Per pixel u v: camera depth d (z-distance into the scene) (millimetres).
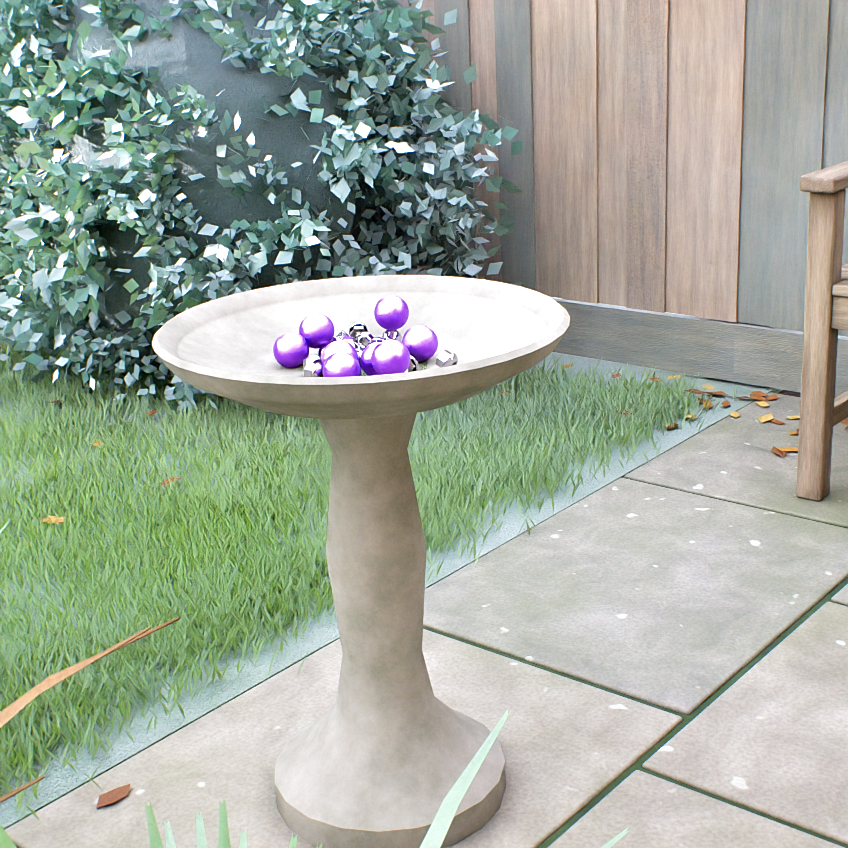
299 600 2202
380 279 1773
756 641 2087
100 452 2995
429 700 1692
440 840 1126
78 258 3146
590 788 1738
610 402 3149
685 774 1757
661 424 3021
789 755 1787
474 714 1923
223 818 1021
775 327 3243
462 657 2084
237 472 2906
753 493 2662
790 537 2453
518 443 2954
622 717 1897
